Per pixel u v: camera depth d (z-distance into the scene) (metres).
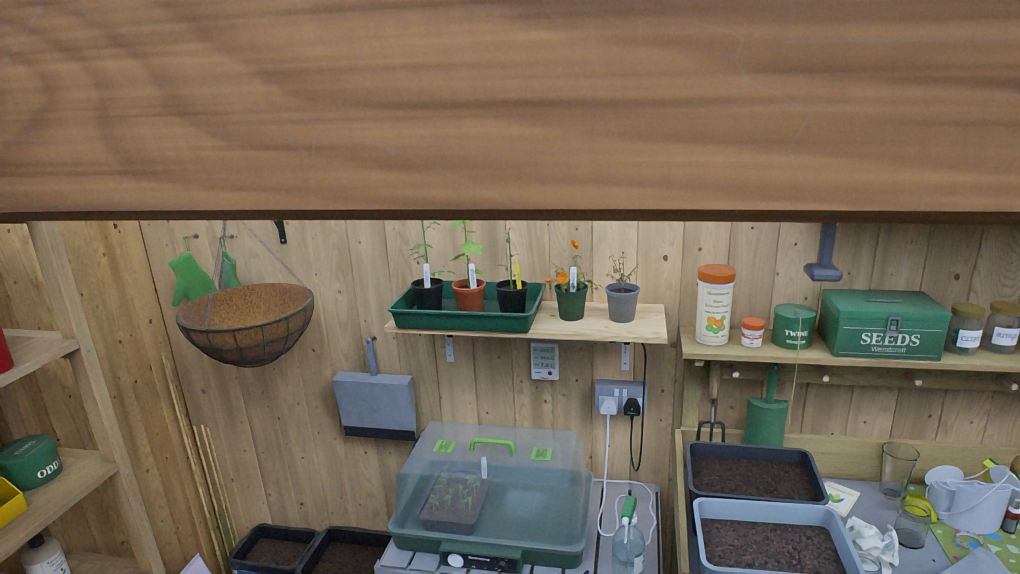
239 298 1.867
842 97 0.138
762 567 1.313
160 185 0.181
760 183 0.148
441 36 0.150
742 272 1.659
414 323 1.632
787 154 0.145
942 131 0.136
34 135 0.183
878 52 0.134
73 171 0.185
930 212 0.143
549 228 1.721
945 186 0.140
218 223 1.920
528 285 1.655
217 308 1.823
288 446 2.187
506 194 0.161
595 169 0.155
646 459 1.922
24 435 1.556
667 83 0.144
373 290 1.897
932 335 1.448
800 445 1.730
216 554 2.398
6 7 0.170
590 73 0.147
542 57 0.148
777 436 1.680
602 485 1.954
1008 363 1.439
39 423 1.648
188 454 2.107
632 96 0.147
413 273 1.850
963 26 0.129
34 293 1.625
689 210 0.154
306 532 2.244
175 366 2.178
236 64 0.163
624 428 1.897
